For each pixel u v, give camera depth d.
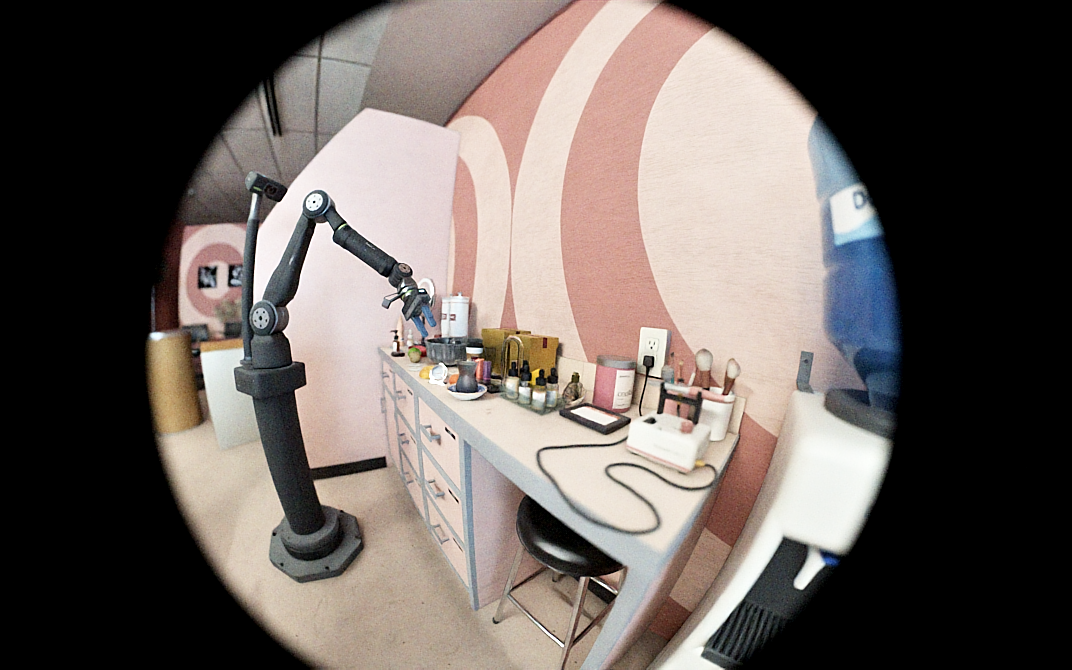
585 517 0.272
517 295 1.109
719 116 0.418
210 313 2.498
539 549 0.472
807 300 0.361
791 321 0.393
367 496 1.275
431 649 0.537
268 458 0.690
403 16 0.674
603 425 0.514
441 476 0.768
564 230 0.878
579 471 0.376
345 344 1.355
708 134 0.455
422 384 0.782
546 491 0.346
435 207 1.543
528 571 0.857
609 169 0.706
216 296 2.531
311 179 1.045
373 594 0.701
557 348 0.944
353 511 1.132
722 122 0.418
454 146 1.517
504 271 1.175
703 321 0.552
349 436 1.425
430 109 1.582
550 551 0.460
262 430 0.671
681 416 0.532
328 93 1.375
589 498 0.312
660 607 0.556
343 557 0.795
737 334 0.491
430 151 1.430
